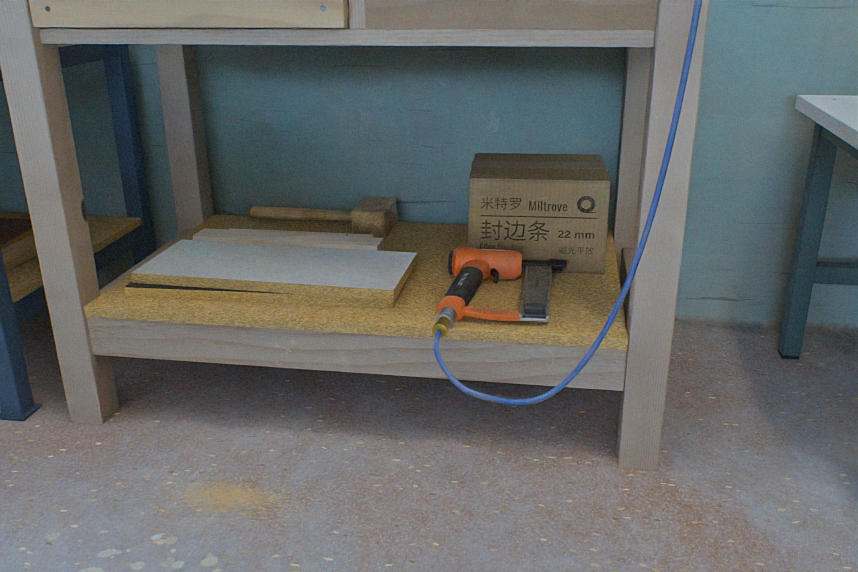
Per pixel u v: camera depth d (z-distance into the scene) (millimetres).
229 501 1195
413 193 1760
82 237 1308
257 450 1319
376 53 1663
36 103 1196
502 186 1392
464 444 1330
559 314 1273
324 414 1423
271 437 1355
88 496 1209
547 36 1064
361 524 1143
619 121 1636
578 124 1651
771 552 1081
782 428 1366
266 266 1382
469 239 1434
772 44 1539
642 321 1169
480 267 1361
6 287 1359
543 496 1199
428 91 1675
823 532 1118
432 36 1088
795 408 1426
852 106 1358
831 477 1236
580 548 1092
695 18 924
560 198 1389
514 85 1643
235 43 1134
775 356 1613
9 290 1367
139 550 1097
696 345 1663
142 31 1149
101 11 1129
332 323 1257
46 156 1225
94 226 1735
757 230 1671
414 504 1184
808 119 1577
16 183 1907
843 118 1257
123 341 1334
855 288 1683
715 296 1737
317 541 1110
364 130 1727
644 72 1494
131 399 1478
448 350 1245
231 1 1096
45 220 1265
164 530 1135
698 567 1056
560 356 1219
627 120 1531
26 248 1524
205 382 1535
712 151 1628
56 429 1385
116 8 1124
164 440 1350
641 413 1223
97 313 1319
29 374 1572
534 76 1630
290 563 1070
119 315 1314
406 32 1091
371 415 1418
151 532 1131
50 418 1419
